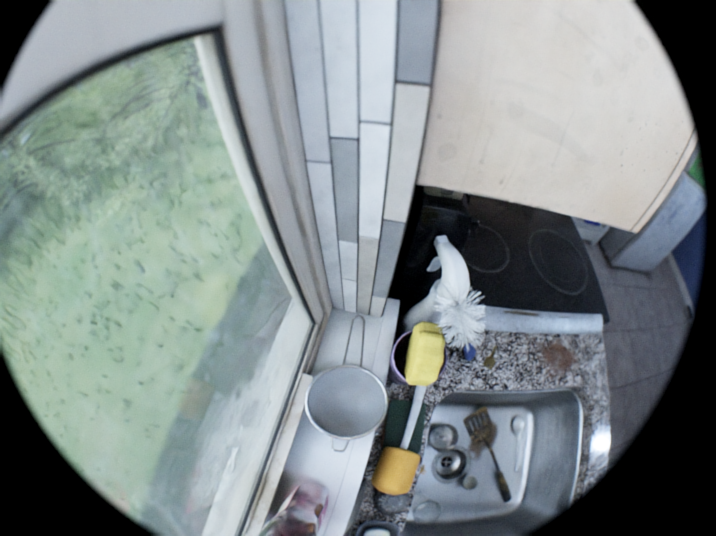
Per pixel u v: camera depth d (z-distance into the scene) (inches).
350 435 8.37
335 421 9.47
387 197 6.99
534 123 5.32
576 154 5.30
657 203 4.39
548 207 7.09
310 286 10.07
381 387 10.12
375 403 9.99
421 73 4.23
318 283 10.80
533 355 14.08
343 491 7.08
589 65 3.36
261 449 6.91
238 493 4.77
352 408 10.27
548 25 3.26
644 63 2.11
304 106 5.52
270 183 5.49
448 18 4.23
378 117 5.27
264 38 3.73
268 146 5.08
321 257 10.45
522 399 15.31
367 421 9.24
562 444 9.60
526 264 19.73
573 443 8.50
